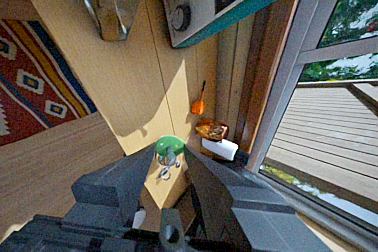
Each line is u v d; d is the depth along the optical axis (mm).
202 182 65
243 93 291
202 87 298
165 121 227
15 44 471
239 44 261
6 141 519
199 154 81
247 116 289
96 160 844
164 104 212
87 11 106
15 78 493
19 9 459
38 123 577
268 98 312
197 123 325
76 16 102
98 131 800
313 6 196
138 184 70
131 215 62
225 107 371
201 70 273
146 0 141
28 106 540
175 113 244
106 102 139
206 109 352
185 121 282
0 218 573
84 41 110
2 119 497
